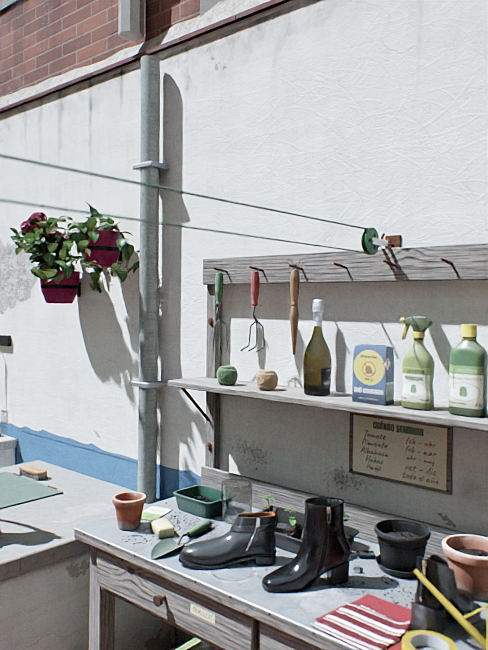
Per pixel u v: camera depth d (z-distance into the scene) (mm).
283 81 2182
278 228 2202
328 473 2073
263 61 2241
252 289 2136
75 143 3017
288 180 2171
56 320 3143
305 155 2123
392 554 1667
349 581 1637
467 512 1766
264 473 2255
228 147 2357
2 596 1988
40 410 3249
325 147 2069
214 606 1620
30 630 2066
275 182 2209
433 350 1827
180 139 2531
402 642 1298
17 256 3384
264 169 2242
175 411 2566
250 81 2282
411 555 1654
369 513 1912
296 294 2024
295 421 2161
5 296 3474
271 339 2228
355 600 1532
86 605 2229
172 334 2573
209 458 2384
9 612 2008
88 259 2656
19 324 3381
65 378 3094
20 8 3431
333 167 2049
